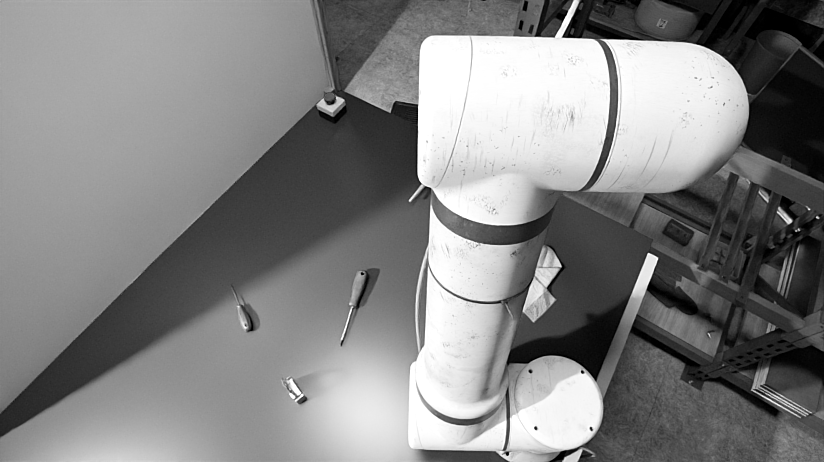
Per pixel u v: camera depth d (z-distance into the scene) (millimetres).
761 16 2746
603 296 1137
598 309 1119
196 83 1030
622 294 1140
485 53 334
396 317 1106
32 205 833
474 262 440
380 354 1059
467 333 530
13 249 839
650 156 340
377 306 1120
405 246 1208
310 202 1280
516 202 379
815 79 1877
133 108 922
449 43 342
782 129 2086
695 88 324
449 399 667
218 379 1026
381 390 1017
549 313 1113
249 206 1272
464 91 325
